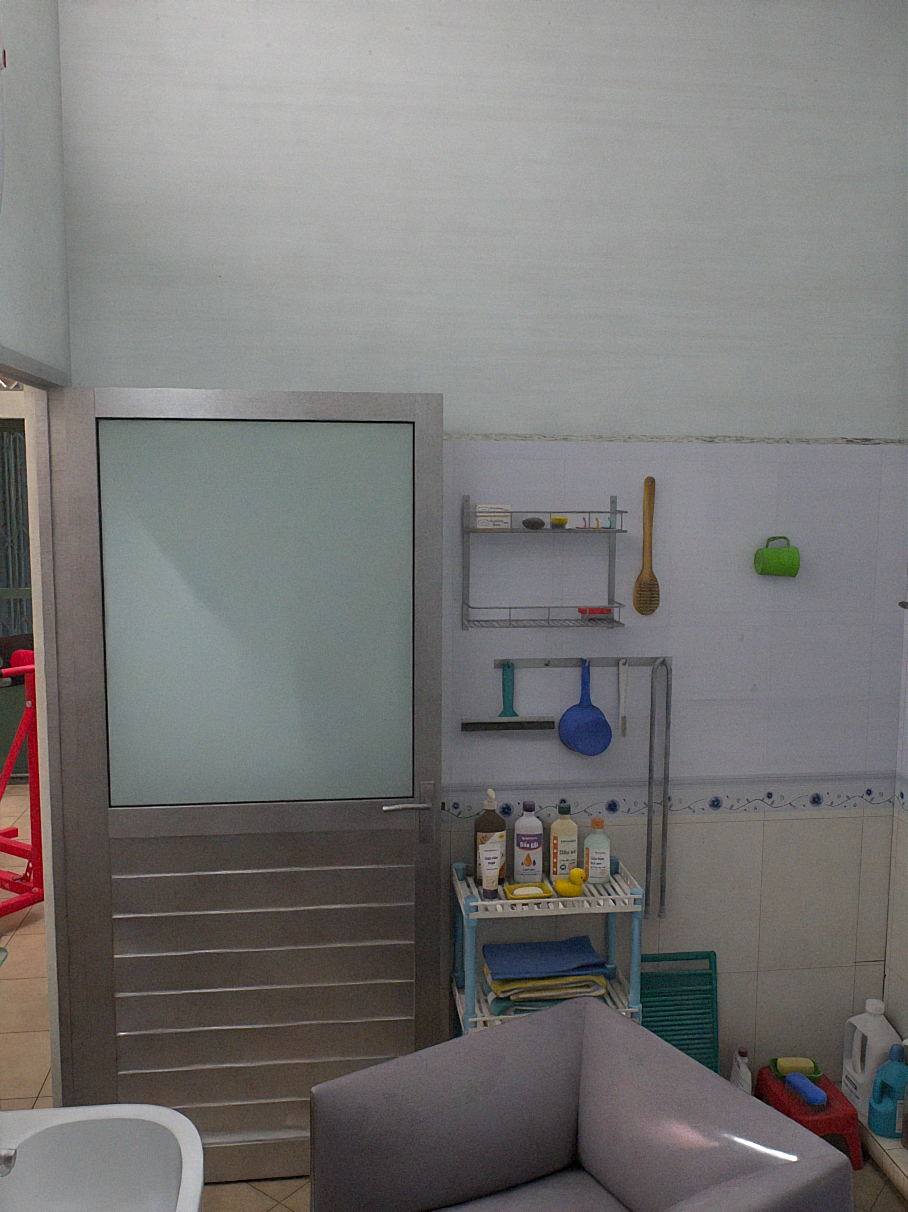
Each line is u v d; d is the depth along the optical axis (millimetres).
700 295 2846
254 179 2667
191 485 2580
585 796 2956
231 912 2713
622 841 2986
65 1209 1646
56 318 2520
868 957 3126
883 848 3091
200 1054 2745
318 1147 1963
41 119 2399
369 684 2693
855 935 3112
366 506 2639
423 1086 2028
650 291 2827
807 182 2847
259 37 2630
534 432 2832
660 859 3007
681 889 3025
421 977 2786
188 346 2694
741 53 2785
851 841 3076
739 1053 3003
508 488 2828
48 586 2592
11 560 8844
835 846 3071
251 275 2693
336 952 2759
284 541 2624
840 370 2919
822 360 2910
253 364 2719
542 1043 2176
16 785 6422
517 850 2878
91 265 2642
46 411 2534
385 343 2755
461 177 2731
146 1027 2718
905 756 3016
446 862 2927
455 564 2834
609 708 2935
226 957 2723
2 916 4284
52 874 2712
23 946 4206
